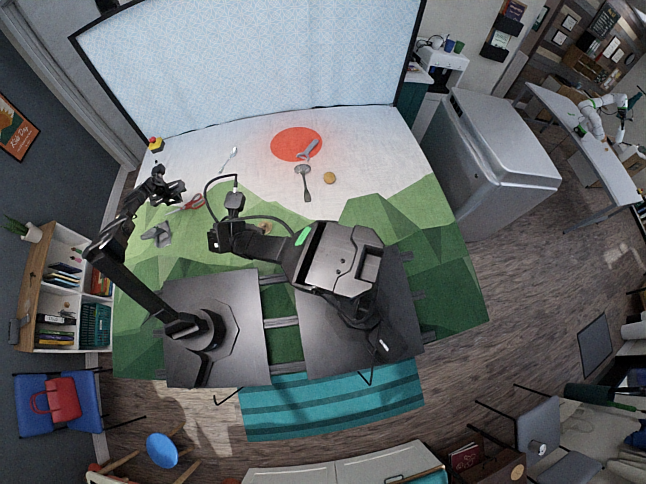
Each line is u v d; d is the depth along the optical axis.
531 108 2.574
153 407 1.156
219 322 0.593
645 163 1.367
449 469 0.770
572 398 1.032
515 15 0.924
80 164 1.293
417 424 1.181
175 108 0.865
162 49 0.577
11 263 0.648
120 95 0.673
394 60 0.846
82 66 0.968
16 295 0.657
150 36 0.511
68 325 0.958
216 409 1.203
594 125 1.009
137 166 2.016
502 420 1.132
